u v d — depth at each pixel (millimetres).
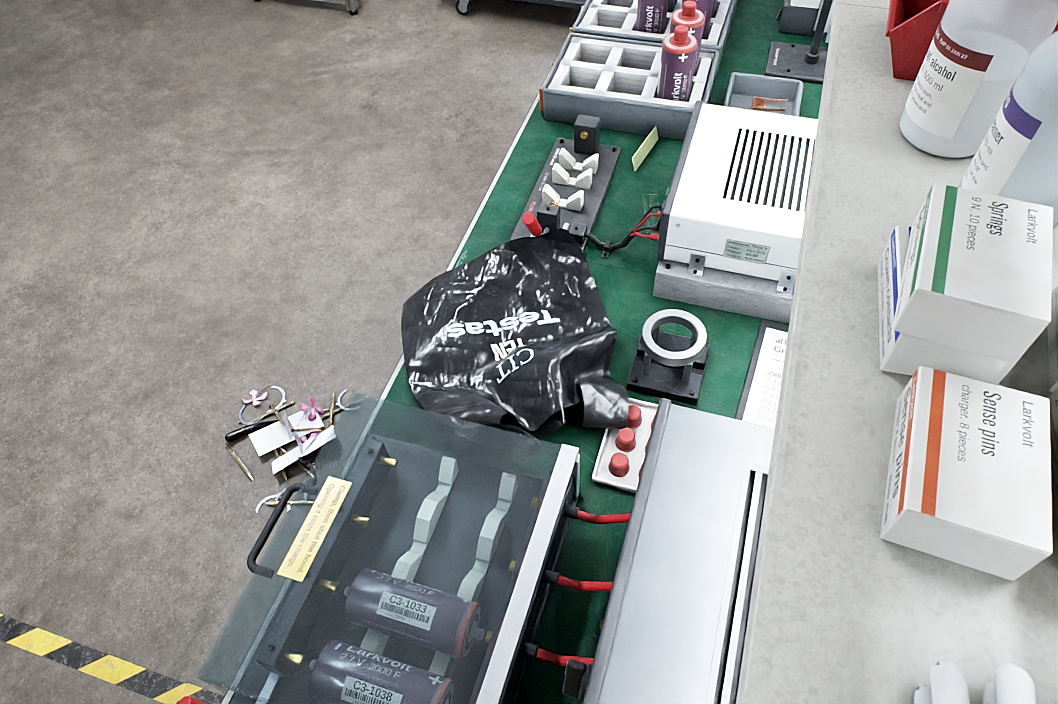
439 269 2292
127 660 1622
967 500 384
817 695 368
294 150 2692
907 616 389
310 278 2297
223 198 2549
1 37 3293
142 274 2344
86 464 1930
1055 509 420
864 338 500
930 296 421
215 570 1737
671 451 674
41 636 1663
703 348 975
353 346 2124
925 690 359
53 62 3143
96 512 1844
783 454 450
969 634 382
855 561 408
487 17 3187
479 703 689
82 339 2192
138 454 1941
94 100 2953
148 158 2706
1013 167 500
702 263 1072
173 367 2111
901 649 379
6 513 1855
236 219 2480
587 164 1285
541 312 1116
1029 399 419
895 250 498
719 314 1106
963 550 392
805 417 465
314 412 1956
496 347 1083
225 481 1879
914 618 388
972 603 391
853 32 725
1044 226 445
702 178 1062
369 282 2274
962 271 427
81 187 2624
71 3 3451
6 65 3147
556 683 805
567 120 1400
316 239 2402
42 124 2871
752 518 631
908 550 410
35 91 3014
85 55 3164
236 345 2148
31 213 2552
